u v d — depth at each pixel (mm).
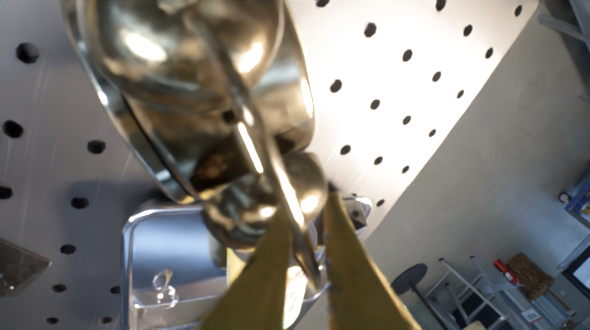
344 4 234
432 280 3285
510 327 3901
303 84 109
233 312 50
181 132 100
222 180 125
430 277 3204
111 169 232
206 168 113
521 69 1858
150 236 283
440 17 276
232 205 108
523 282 4048
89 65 88
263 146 54
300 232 67
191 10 60
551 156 2828
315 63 253
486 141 2150
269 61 82
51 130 198
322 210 302
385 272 2660
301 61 105
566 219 4493
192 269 330
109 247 272
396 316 52
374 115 312
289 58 103
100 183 235
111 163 230
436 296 3681
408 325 51
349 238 75
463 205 2563
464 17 287
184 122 99
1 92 173
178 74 69
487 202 2745
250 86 83
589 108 2637
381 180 377
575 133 2796
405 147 360
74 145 211
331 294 68
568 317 5174
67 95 191
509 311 2767
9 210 214
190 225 295
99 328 326
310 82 113
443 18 278
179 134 100
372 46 265
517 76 1881
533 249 4551
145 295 324
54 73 181
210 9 66
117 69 69
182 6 62
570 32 1531
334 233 79
